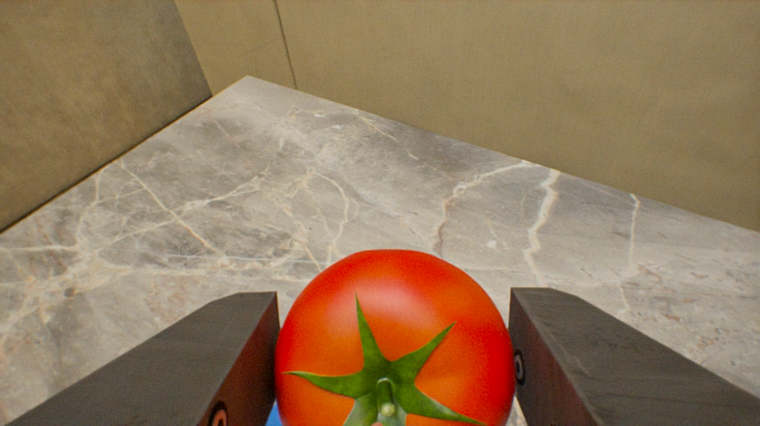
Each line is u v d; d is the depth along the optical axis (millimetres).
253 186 409
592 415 65
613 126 481
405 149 438
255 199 397
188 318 96
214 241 364
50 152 1571
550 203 378
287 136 461
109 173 431
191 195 404
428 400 87
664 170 484
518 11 454
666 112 442
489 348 91
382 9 539
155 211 391
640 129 468
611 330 89
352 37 593
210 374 76
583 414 68
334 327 91
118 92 1702
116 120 1734
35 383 285
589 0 413
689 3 374
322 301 94
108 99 1679
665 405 67
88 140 1669
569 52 454
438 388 88
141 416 66
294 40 655
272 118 486
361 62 614
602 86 459
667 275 322
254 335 91
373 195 394
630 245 343
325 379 88
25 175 1529
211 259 351
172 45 1823
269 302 102
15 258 360
